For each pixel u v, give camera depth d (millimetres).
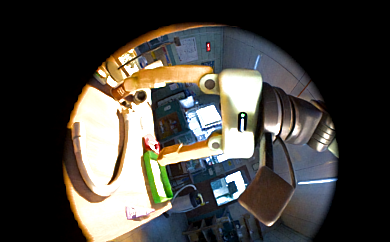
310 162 1006
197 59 1918
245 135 81
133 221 179
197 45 1495
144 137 389
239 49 1273
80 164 85
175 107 2584
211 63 2137
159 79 69
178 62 1873
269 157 53
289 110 51
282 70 817
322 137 55
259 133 73
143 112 436
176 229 1651
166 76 67
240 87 55
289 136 69
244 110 66
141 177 289
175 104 2615
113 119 208
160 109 2639
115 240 483
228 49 1550
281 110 55
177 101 2638
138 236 762
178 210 1535
